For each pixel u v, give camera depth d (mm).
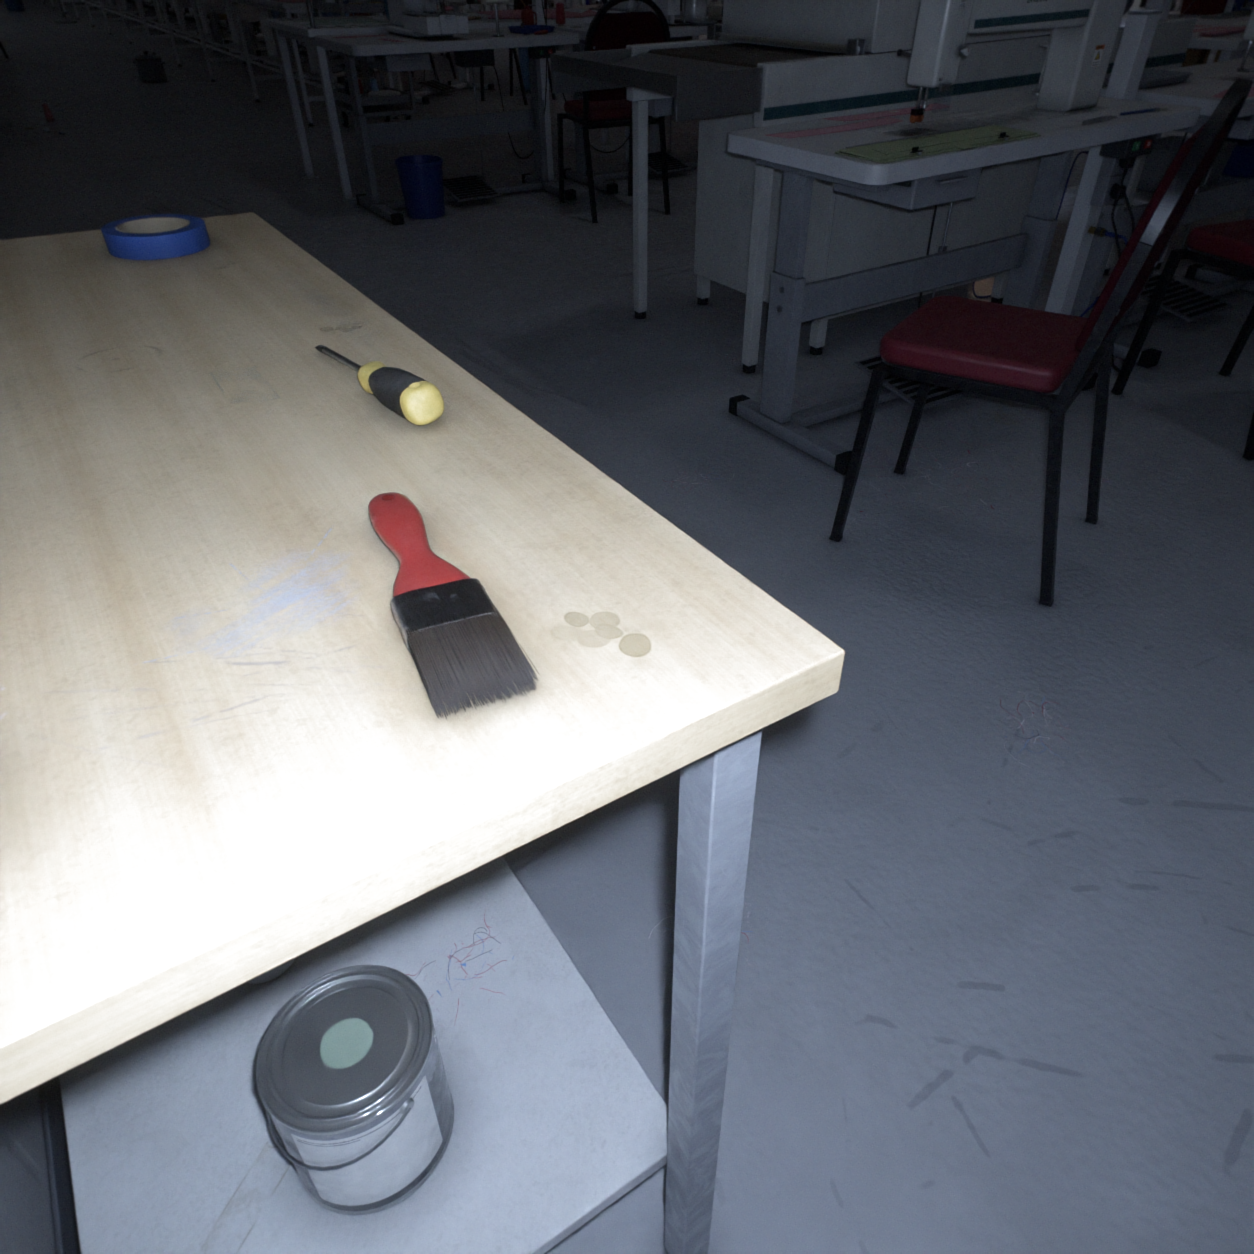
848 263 3041
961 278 2824
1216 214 3409
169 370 805
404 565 526
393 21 4657
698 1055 712
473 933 1071
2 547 570
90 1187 863
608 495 620
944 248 2791
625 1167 868
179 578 541
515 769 413
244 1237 828
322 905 364
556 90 2919
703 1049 712
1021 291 2975
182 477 644
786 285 2416
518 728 435
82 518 598
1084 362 1688
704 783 538
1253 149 4112
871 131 2307
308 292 986
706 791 540
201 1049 965
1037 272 2910
